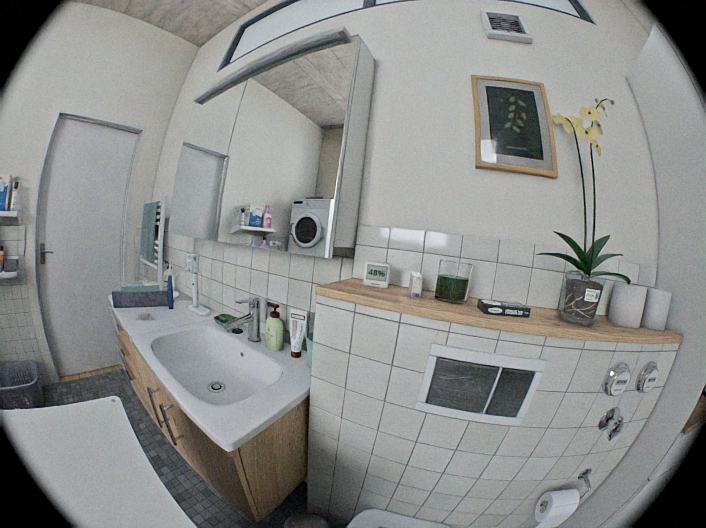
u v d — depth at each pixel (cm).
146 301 83.9
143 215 131.6
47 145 48.1
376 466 48.8
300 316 73.3
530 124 46.8
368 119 68.6
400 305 45.5
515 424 34.1
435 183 61.5
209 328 82.3
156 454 68.8
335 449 54.1
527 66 45.0
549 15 33.8
